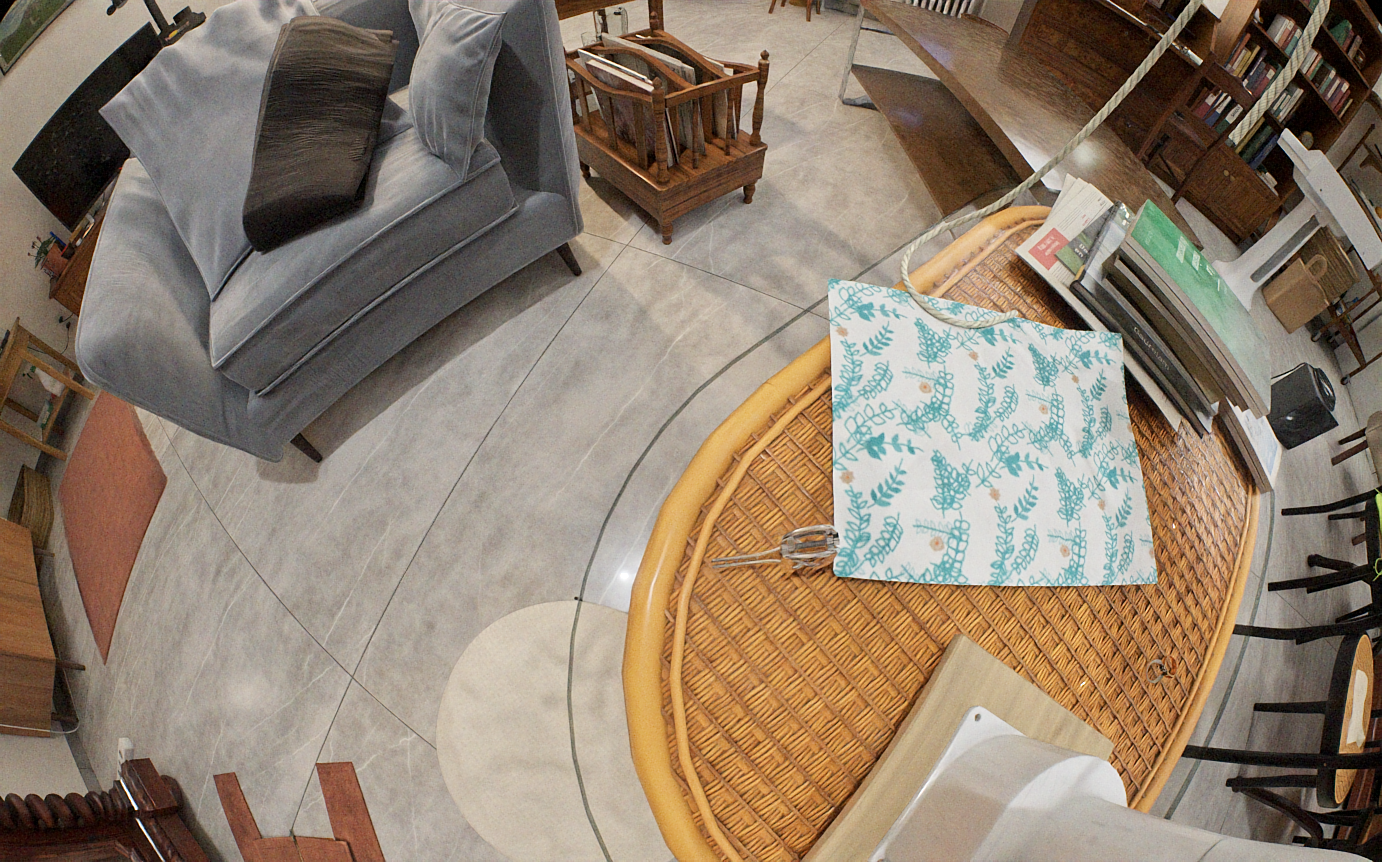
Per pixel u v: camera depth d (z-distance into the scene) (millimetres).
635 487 823
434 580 755
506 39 478
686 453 847
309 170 479
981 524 284
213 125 396
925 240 364
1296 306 974
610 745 406
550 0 445
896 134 1033
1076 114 717
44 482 753
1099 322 340
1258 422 295
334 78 479
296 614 715
